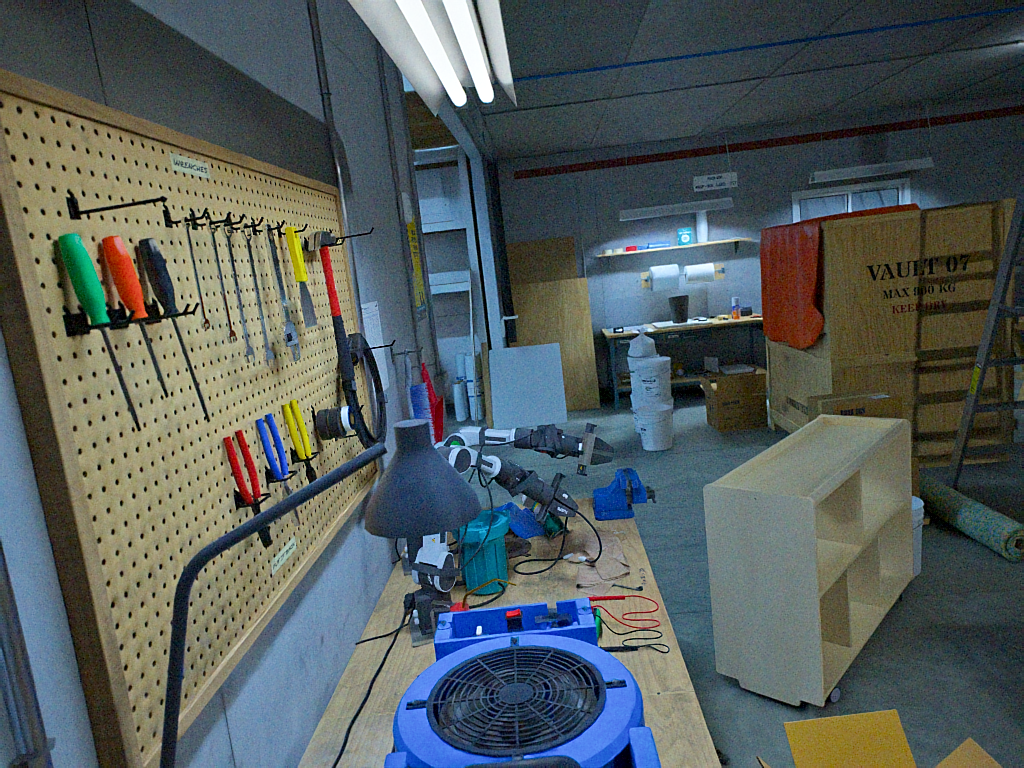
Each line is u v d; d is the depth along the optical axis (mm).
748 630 2766
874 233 4925
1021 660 2896
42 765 701
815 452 3149
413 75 1489
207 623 1017
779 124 8220
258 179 1367
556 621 1446
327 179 1906
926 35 5002
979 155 8234
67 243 776
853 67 5715
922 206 8356
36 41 830
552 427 2002
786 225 5698
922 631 3160
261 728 1209
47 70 842
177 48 1159
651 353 6879
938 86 7048
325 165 1902
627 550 2113
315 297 1627
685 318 8091
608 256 8545
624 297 8572
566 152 8387
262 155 1468
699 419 7327
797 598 2606
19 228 723
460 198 8591
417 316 2875
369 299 2223
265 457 1267
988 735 2507
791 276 5624
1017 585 3463
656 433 6344
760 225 8476
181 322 1028
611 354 8092
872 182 8320
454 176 8550
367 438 1758
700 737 1287
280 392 1365
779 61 5209
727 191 8428
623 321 8621
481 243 7999
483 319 8165
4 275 718
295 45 1759
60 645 767
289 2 1749
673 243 8559
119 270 854
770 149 8327
